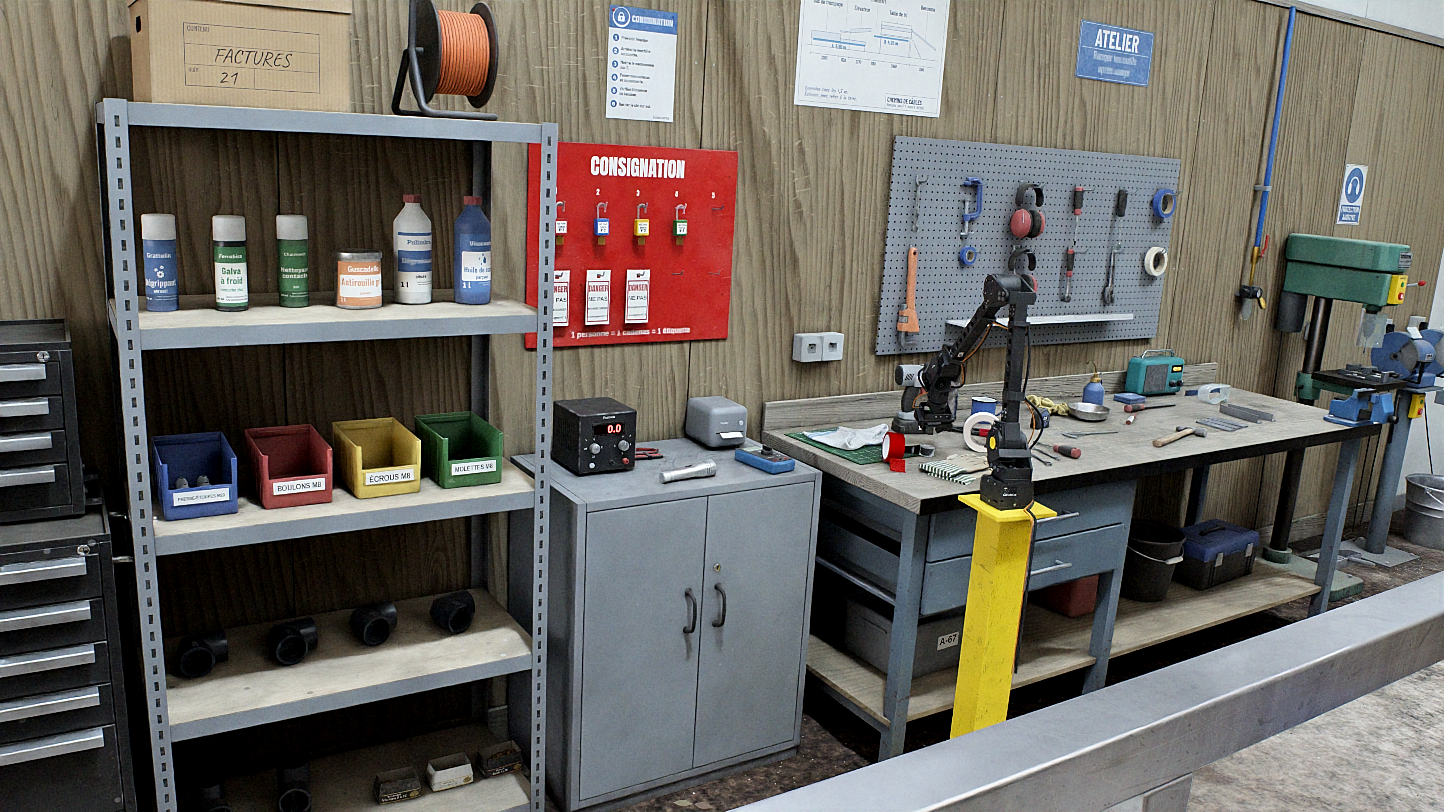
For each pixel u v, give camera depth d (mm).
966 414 3824
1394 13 4923
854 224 3487
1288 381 5082
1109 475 3238
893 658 3032
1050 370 4150
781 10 3164
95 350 2419
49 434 2095
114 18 2290
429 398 2868
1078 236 4030
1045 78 3790
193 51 2042
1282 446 3733
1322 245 4612
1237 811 3059
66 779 2139
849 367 3612
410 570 2949
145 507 2117
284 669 2508
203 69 2059
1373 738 3502
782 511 2987
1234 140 4445
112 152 1948
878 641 3362
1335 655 612
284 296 2366
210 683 2421
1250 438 3711
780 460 2987
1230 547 4200
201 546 2194
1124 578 4025
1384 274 4418
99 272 2388
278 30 2118
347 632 2717
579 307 3030
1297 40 4529
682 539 2829
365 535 2859
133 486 2096
